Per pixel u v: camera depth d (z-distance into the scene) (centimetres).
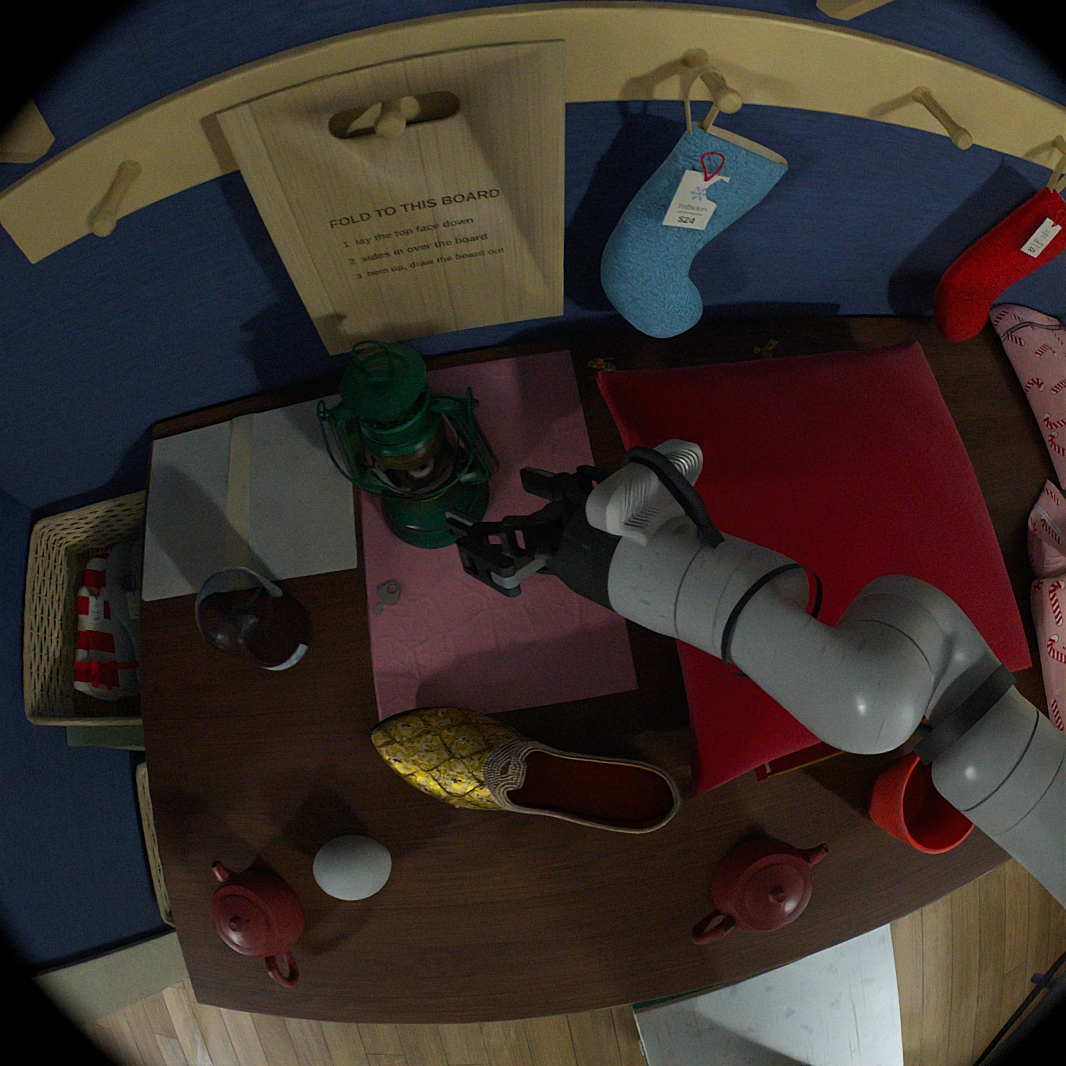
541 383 68.6
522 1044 113.3
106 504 76.5
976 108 35.9
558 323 69.7
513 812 54.2
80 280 43.1
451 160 37.8
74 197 32.0
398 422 44.9
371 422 45.0
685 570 34.9
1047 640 54.5
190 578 60.6
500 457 65.6
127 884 81.1
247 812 53.4
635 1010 58.8
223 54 28.4
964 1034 103.7
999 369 71.0
